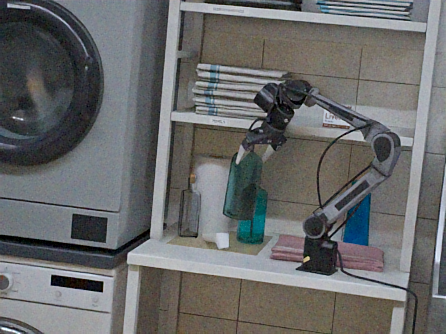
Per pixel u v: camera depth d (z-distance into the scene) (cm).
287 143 333.2
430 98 319.9
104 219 289.2
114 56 283.7
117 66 283.9
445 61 321.2
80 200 289.9
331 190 332.0
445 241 324.4
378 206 329.7
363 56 325.8
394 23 289.2
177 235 316.5
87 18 284.1
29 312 296.2
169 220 343.4
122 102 284.7
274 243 318.7
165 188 308.5
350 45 326.0
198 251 297.7
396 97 325.1
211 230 320.9
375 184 276.7
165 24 313.1
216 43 334.3
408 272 295.7
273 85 285.7
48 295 294.2
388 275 289.5
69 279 292.4
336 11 294.2
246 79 300.8
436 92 322.7
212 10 298.5
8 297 296.6
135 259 287.5
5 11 283.5
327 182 332.0
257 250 305.5
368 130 273.8
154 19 300.8
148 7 293.5
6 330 293.4
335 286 277.6
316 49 328.4
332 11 294.3
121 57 283.4
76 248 294.5
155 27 302.8
